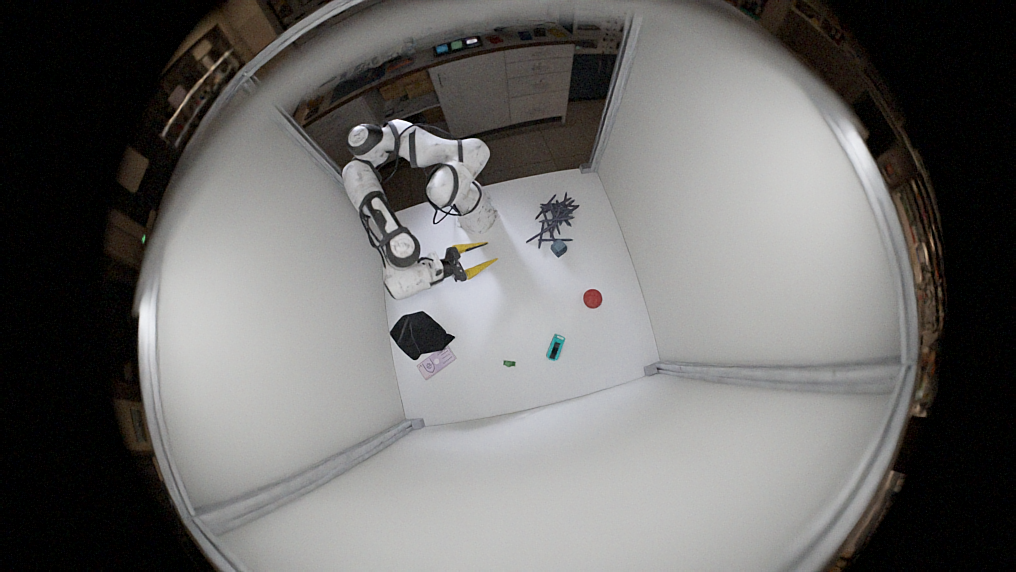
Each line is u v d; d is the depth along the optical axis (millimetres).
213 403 193
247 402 278
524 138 1987
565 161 1924
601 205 1065
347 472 444
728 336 519
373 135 589
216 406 198
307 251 569
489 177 1910
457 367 949
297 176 522
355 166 637
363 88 1118
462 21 55
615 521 209
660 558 128
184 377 141
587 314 975
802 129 178
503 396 924
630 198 878
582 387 921
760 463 181
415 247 670
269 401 338
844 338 185
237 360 282
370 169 672
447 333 958
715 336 573
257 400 306
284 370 410
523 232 1048
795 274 292
